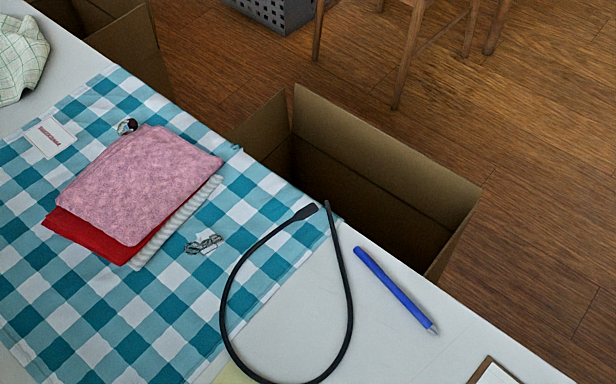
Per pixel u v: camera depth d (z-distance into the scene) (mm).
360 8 2105
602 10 2076
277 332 577
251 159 716
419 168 1076
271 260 626
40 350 568
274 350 565
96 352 565
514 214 1532
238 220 660
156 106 775
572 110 1768
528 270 1428
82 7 1685
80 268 624
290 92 1835
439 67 1899
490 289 1397
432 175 1063
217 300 598
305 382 545
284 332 576
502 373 544
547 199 1561
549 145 1681
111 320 586
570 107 1776
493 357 558
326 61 1925
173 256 631
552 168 1628
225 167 709
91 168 690
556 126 1727
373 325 580
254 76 1884
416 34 1535
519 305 1370
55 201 671
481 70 1887
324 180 1345
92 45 1303
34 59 813
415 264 1325
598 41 1969
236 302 596
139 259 619
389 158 1117
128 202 650
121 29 1345
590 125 1728
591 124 1730
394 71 1890
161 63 1529
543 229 1502
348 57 1936
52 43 864
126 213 640
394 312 588
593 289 1394
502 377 541
